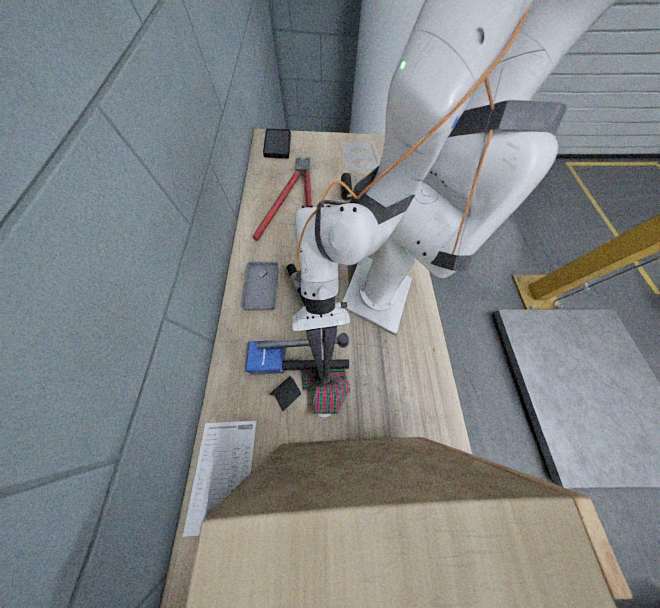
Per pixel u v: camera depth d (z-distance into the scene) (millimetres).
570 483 951
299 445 401
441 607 144
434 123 199
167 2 407
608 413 1071
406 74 188
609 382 1130
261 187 763
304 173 784
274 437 475
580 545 160
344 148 871
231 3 694
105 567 286
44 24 231
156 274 363
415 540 155
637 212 1732
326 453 329
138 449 329
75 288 248
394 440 413
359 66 1189
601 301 1399
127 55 320
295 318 384
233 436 471
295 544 151
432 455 296
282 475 238
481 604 145
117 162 299
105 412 281
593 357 1177
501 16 160
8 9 208
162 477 378
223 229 605
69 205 244
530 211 1681
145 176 344
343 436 483
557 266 1489
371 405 510
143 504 340
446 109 190
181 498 428
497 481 202
